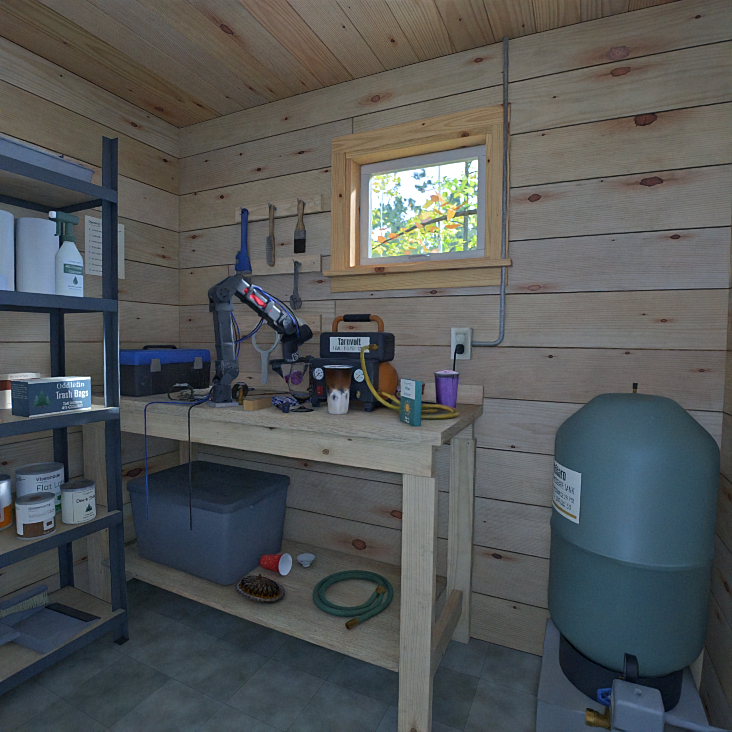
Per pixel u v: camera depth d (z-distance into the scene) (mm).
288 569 1718
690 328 1330
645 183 1363
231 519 1576
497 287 1573
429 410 1373
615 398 1134
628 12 1356
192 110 2027
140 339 2052
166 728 1237
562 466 1169
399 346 1743
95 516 1532
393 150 1722
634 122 1367
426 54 1612
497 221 1548
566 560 1146
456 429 1251
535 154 1498
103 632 1523
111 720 1254
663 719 815
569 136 1450
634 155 1372
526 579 1571
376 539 1822
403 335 1734
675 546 994
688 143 1308
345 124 1802
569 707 1093
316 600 1497
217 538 1589
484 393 1609
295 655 1561
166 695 1359
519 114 1514
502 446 1589
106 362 1551
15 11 1362
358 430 1206
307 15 1415
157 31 1484
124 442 1992
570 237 1465
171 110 2024
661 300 1360
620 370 1418
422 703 1183
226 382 1484
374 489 1816
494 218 1552
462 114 1582
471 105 1582
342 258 1816
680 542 993
